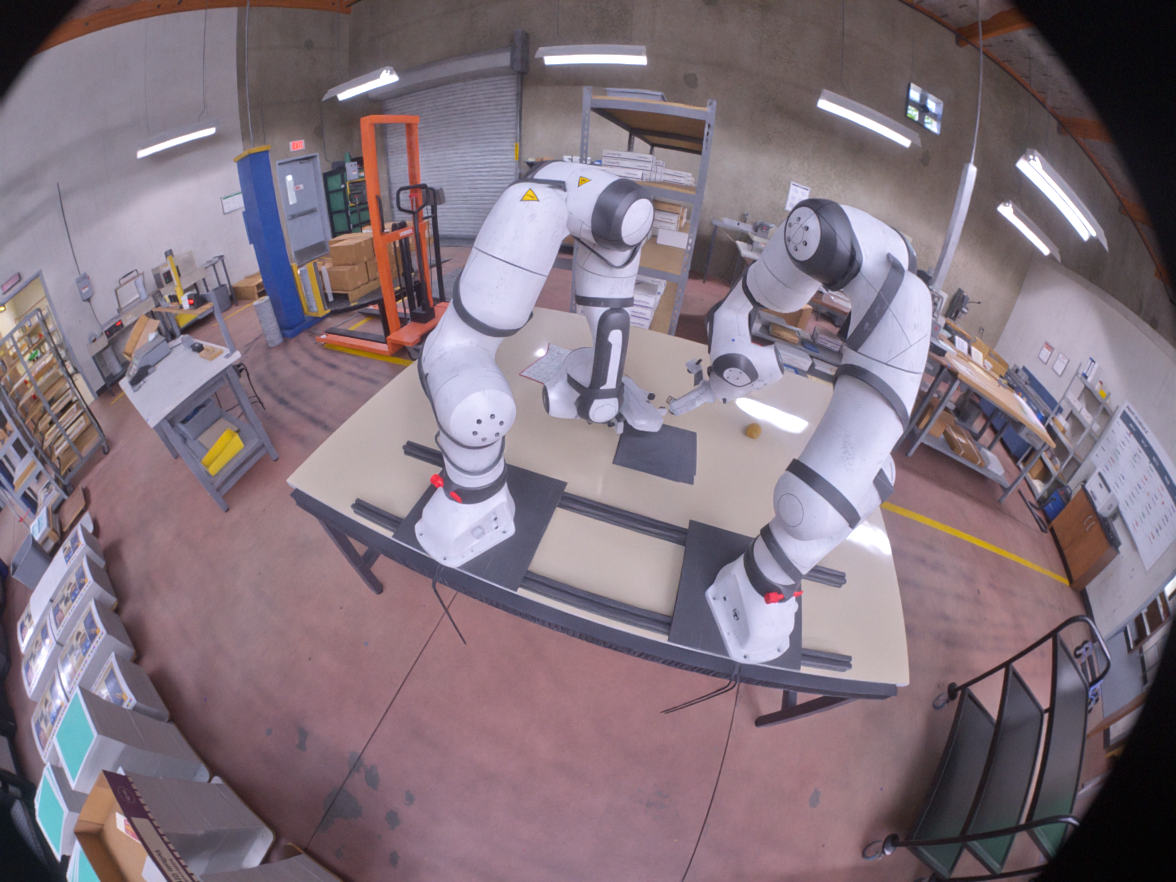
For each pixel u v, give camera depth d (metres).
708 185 4.024
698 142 1.870
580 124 4.030
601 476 0.909
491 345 0.541
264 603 1.246
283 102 3.273
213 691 0.899
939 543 1.488
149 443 1.919
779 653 0.534
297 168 4.463
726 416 1.112
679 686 1.133
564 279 4.154
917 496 1.795
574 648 1.255
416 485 0.866
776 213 3.852
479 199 5.372
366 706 1.026
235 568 1.339
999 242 1.886
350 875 0.532
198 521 1.491
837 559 0.719
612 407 0.712
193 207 2.980
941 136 1.603
